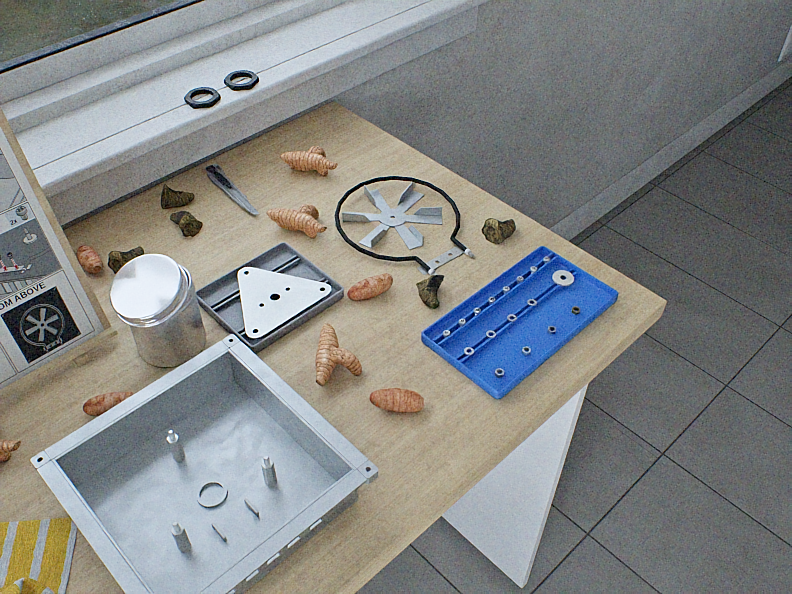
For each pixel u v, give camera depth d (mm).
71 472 783
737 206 2529
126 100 1137
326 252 1066
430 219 1115
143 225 1103
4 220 838
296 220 1068
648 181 2614
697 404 1955
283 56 1234
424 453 838
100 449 796
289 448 837
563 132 2015
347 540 765
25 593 703
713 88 2617
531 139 1915
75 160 1029
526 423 867
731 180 2630
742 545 1683
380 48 1297
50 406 876
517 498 1429
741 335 2124
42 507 786
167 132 1082
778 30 2775
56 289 891
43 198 860
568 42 1795
